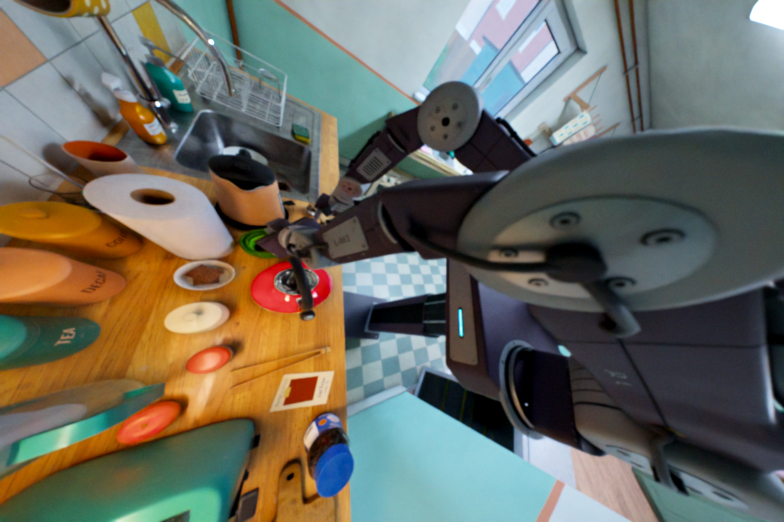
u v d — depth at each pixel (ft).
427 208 0.302
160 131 1.623
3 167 1.008
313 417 1.397
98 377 1.002
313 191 2.382
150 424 0.948
